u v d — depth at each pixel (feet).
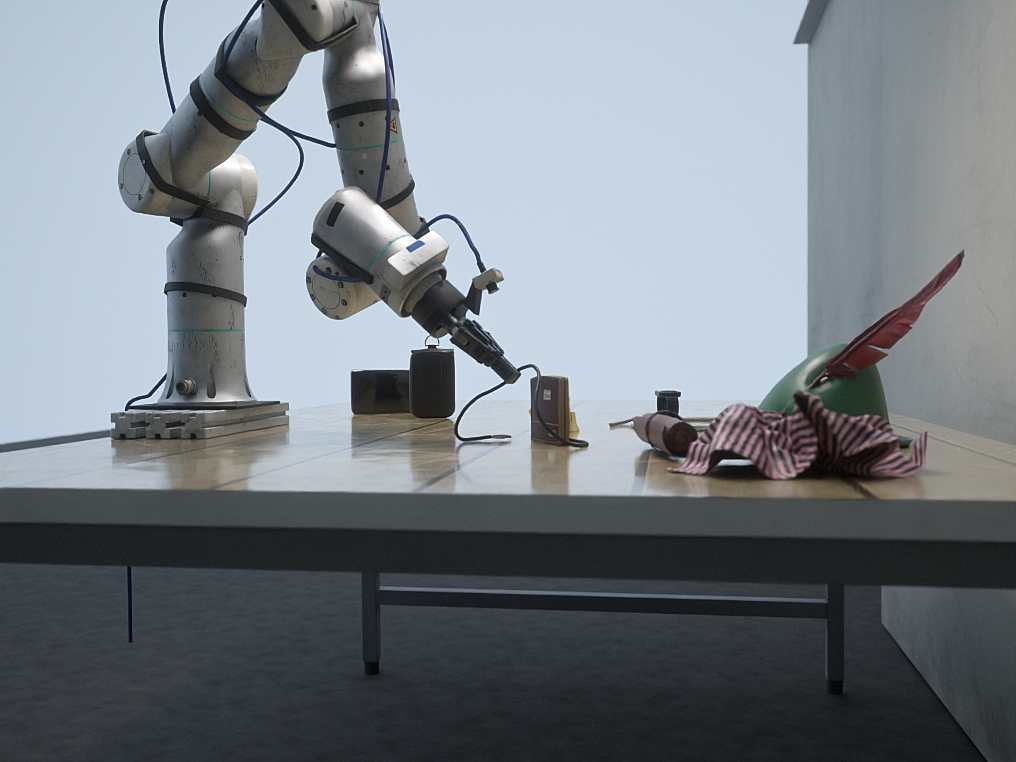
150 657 9.946
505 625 11.024
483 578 13.352
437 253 4.783
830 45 19.366
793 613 8.750
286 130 4.999
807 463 3.293
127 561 3.243
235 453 4.344
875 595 12.256
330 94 4.973
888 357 10.435
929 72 8.718
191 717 8.280
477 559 3.068
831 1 19.227
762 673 9.306
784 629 10.780
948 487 3.084
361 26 4.926
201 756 7.470
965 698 7.684
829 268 19.572
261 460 4.042
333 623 11.160
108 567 14.234
